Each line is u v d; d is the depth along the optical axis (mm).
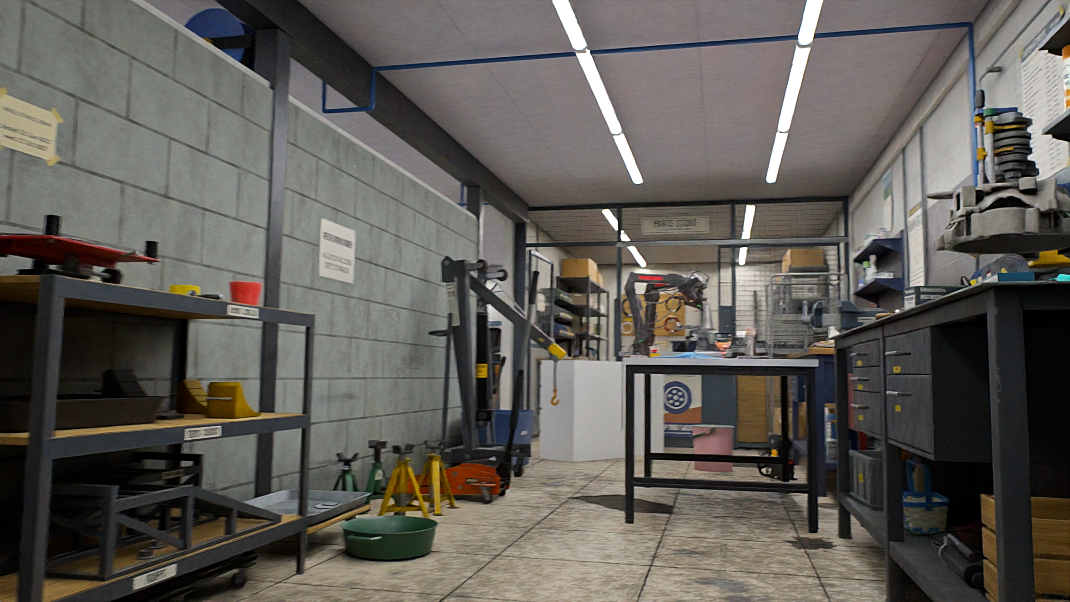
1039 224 1991
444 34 4309
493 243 11213
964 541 2460
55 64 2520
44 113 2476
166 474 2602
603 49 4320
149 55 2935
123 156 2804
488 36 4327
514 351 8587
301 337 3981
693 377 8139
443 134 5985
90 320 2651
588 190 7909
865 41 4323
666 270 12902
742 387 8039
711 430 6127
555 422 6819
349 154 4511
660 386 7493
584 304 10785
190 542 2284
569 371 6748
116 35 2776
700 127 5857
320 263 4168
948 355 2035
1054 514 1910
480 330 5476
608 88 5087
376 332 4846
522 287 8611
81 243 2060
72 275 2183
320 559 3093
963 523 2850
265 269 3672
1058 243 2210
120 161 2790
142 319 2871
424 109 5543
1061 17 3023
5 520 2281
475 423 5426
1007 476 1525
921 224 5160
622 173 7224
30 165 2426
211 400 2580
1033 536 1616
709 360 3915
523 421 6258
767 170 7048
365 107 4592
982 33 3836
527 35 4307
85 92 2638
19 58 2390
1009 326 1549
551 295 9533
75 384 2588
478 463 5130
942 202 4671
